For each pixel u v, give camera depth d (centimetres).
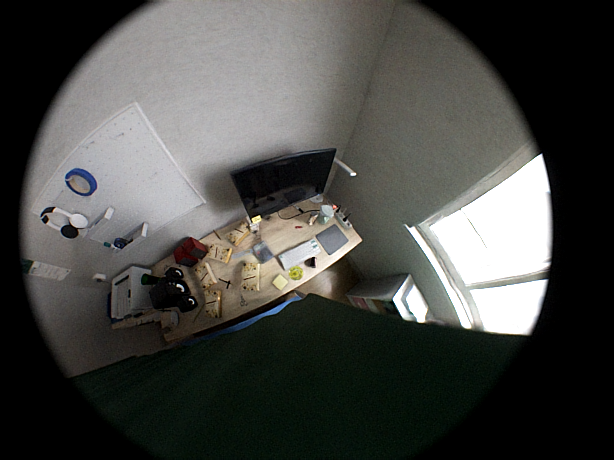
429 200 39.5
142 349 45.6
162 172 31.3
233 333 45.2
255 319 92.4
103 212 20.0
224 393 7.4
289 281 67.2
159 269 63.9
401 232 64.6
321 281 132.4
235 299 60.5
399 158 46.1
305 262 73.1
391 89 26.1
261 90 27.7
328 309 27.9
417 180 42.0
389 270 85.0
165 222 49.2
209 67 14.3
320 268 71.2
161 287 41.4
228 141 40.4
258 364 14.5
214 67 14.9
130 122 12.1
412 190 47.3
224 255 69.8
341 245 78.6
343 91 35.9
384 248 84.7
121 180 20.7
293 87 30.2
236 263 71.5
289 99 34.6
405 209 56.3
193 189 46.7
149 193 32.9
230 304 58.7
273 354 16.9
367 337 10.7
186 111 22.0
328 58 20.5
